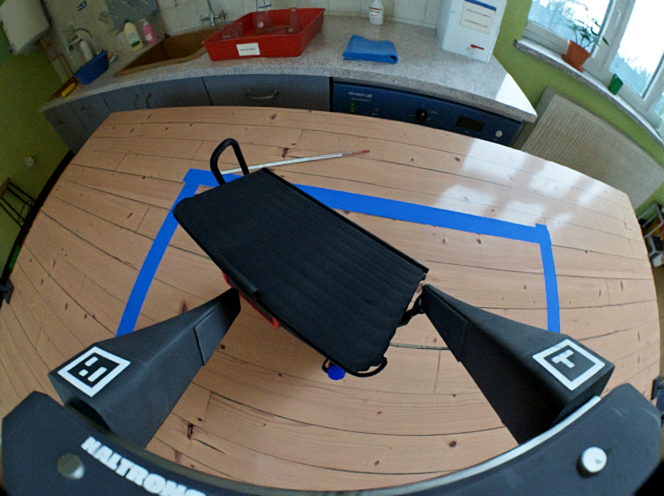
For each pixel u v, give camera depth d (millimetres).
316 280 115
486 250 332
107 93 792
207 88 726
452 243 343
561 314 251
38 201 1467
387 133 483
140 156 486
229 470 171
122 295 303
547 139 969
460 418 201
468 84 542
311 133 488
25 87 986
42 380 174
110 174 462
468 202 384
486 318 69
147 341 57
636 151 632
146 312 292
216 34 651
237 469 173
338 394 238
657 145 524
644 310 180
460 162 436
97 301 292
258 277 107
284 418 221
